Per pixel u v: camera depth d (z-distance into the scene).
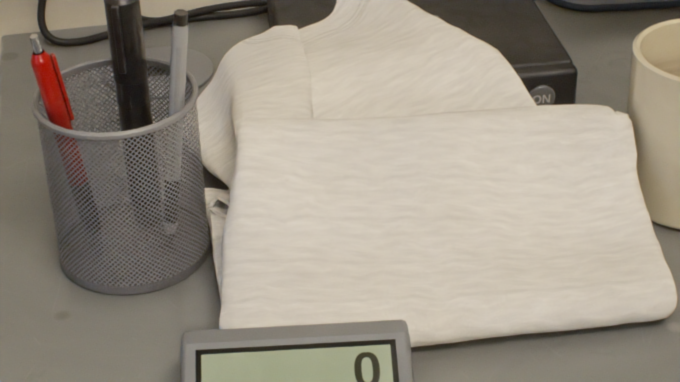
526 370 0.639
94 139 0.644
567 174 0.713
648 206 0.737
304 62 0.789
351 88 0.790
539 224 0.697
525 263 0.673
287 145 0.701
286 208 0.684
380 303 0.649
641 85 0.709
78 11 1.004
